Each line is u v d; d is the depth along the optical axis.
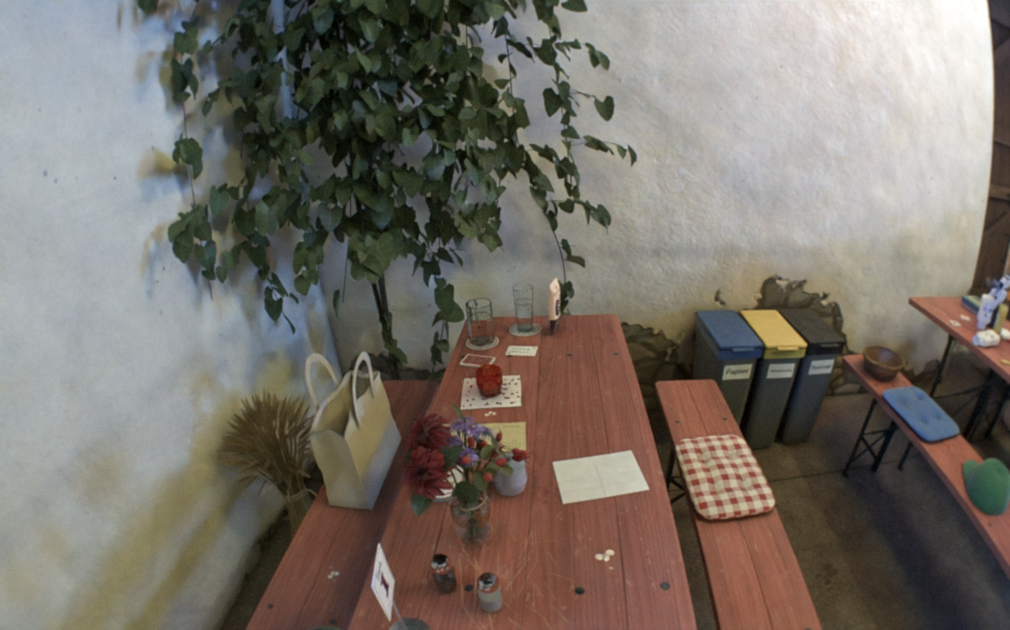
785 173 1.751
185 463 1.235
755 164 1.760
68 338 0.820
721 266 1.979
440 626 0.614
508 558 0.736
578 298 2.135
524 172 1.921
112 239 0.969
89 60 0.766
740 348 1.701
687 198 1.873
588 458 0.958
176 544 1.125
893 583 1.072
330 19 1.130
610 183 1.893
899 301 1.893
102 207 0.920
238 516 1.475
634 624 0.584
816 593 1.168
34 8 0.524
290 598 0.932
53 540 0.673
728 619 0.792
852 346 2.042
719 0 1.478
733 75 1.611
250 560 1.497
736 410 1.853
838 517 1.442
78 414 0.836
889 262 1.821
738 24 1.509
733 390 1.808
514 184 1.948
